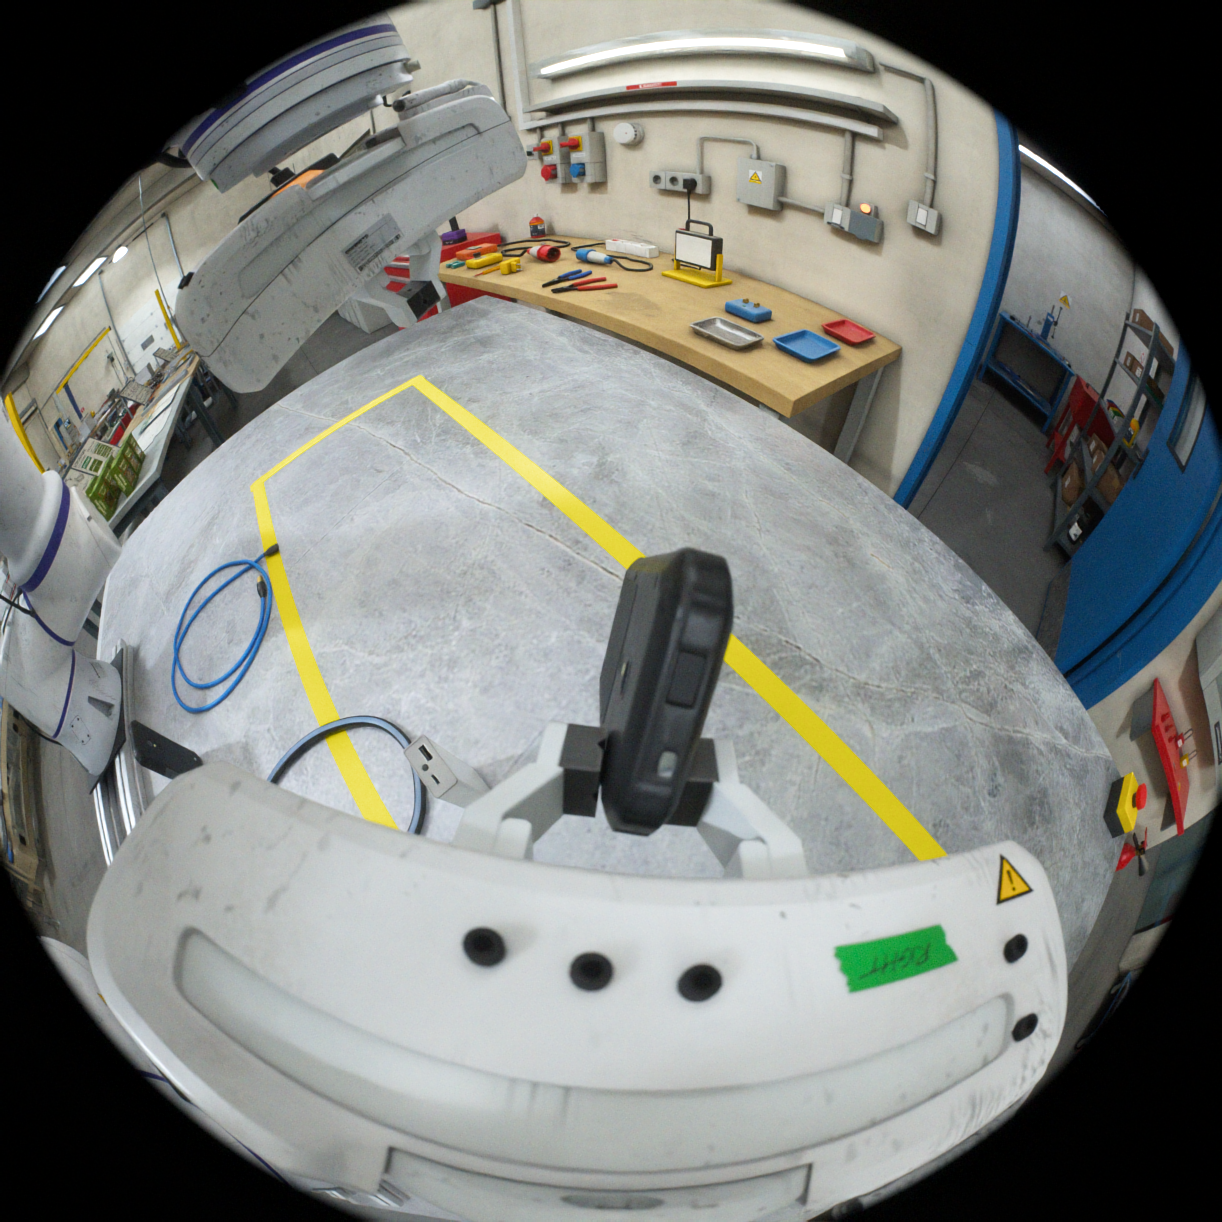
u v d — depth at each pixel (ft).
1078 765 0.977
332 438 2.197
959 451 6.364
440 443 2.029
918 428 2.975
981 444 6.576
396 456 2.013
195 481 2.284
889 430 3.261
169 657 1.490
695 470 1.820
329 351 10.026
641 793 0.265
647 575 0.362
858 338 2.540
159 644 1.536
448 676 1.399
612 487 1.784
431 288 0.584
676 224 3.328
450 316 3.043
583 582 1.554
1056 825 0.886
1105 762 0.925
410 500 1.830
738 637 1.418
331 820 0.210
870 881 0.194
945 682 1.272
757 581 1.523
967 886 0.170
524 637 1.457
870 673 1.320
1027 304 5.708
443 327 2.910
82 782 3.451
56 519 0.580
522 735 1.292
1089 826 0.809
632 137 2.477
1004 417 7.404
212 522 1.967
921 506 5.558
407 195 0.382
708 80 1.277
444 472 1.907
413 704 1.353
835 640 1.390
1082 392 4.074
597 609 1.497
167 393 4.846
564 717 1.316
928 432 2.879
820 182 1.895
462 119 0.309
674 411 2.052
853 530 1.630
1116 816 0.696
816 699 1.293
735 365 2.202
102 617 1.718
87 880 2.318
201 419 5.619
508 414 2.110
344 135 4.966
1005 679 1.243
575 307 2.820
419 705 1.351
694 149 2.345
